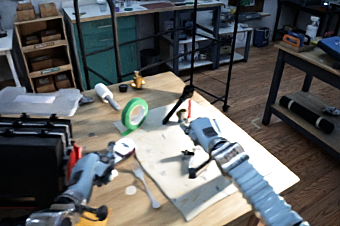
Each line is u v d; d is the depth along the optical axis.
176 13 2.792
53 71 2.622
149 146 0.920
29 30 2.656
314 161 2.057
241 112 2.654
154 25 3.376
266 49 4.258
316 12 3.711
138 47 2.777
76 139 0.943
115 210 0.696
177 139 0.955
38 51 2.815
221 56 3.742
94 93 1.227
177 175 0.808
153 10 2.611
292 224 0.424
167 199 0.732
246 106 2.752
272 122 2.515
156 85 1.301
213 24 3.481
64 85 2.873
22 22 2.233
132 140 0.896
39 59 2.654
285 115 2.209
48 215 0.424
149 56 3.315
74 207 0.473
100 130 0.991
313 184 1.852
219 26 3.441
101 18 2.393
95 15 2.380
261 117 2.584
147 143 0.933
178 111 1.029
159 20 3.409
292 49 1.961
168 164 0.848
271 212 0.456
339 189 1.806
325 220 1.592
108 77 2.770
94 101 1.167
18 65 2.727
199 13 3.655
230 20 3.653
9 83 2.664
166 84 1.311
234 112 2.652
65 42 2.538
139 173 0.811
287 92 3.031
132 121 1.003
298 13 4.583
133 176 0.802
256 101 2.842
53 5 2.363
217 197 0.738
